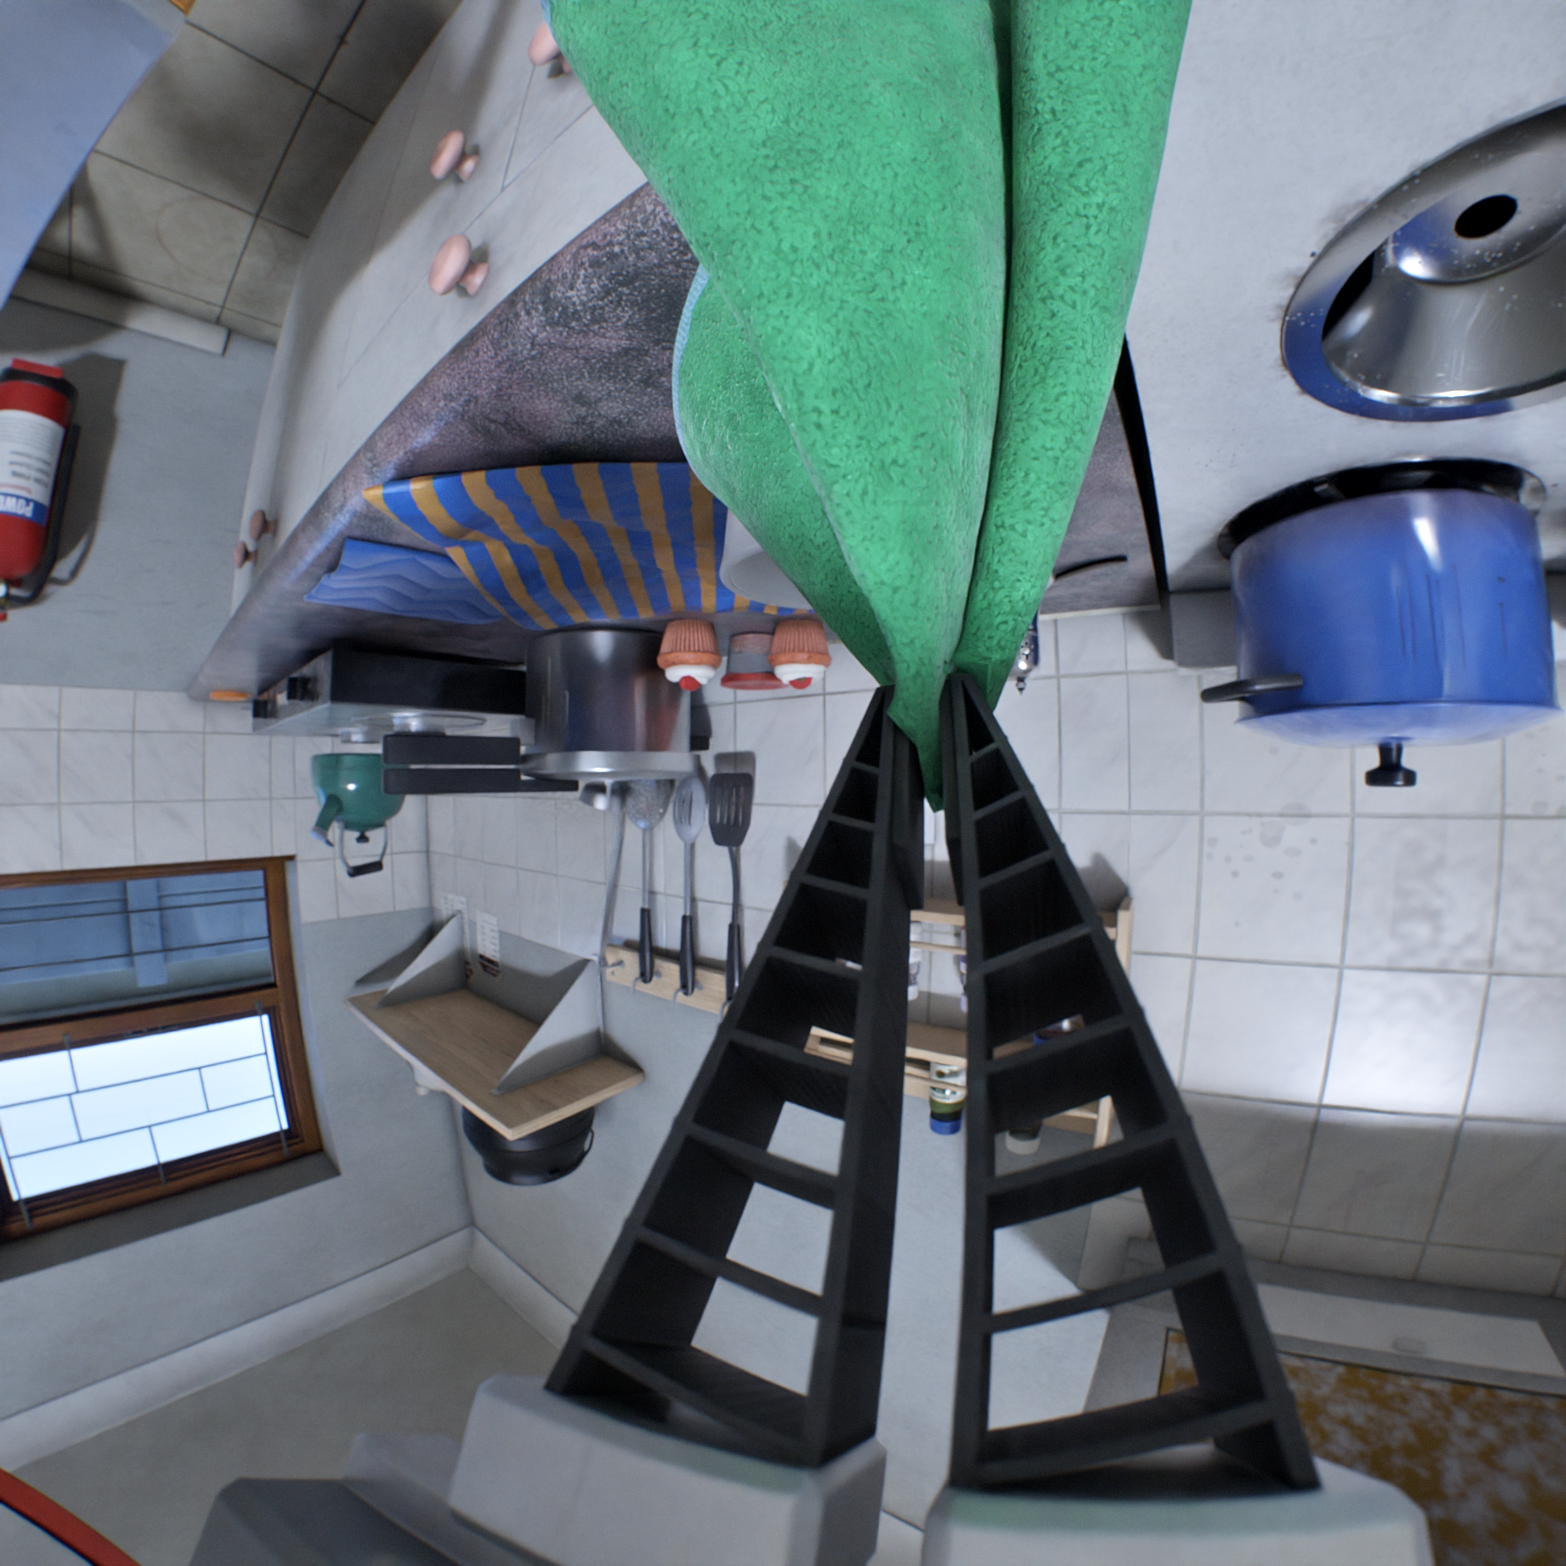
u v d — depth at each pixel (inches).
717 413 4.82
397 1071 56.27
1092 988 2.21
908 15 2.09
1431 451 8.74
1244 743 21.38
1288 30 2.83
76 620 33.23
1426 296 6.34
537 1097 36.49
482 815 53.34
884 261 2.42
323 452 18.29
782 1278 34.84
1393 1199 16.86
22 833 30.40
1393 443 8.87
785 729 34.09
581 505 13.65
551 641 28.35
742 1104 2.34
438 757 25.77
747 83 2.03
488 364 9.06
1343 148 3.75
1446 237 5.26
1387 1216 16.90
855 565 2.92
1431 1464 9.08
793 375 2.55
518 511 13.91
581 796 38.93
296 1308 43.08
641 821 37.77
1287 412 8.84
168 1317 33.61
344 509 13.70
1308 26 2.73
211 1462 26.55
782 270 2.35
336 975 51.94
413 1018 47.59
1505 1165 14.39
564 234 9.38
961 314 2.70
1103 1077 2.07
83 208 22.61
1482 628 8.88
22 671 30.14
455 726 39.43
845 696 31.92
